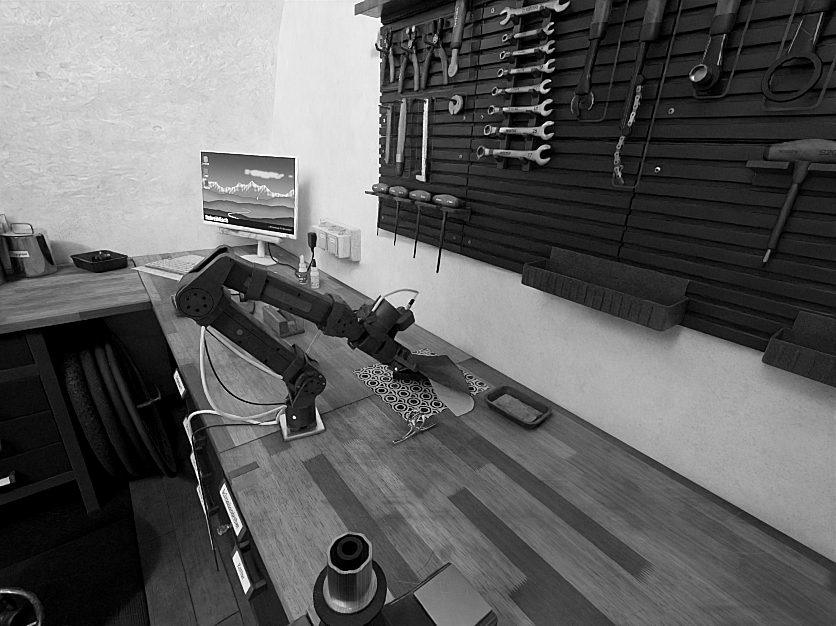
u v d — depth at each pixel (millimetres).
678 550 617
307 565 569
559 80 797
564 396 969
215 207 1926
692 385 742
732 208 627
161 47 1602
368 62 1322
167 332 1220
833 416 599
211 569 1401
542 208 883
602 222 793
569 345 931
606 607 535
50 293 1467
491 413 917
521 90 844
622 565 590
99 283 1586
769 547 629
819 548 642
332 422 862
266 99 1965
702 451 750
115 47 1531
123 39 1526
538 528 642
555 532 637
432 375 973
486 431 857
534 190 890
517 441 832
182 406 2218
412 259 1346
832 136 525
